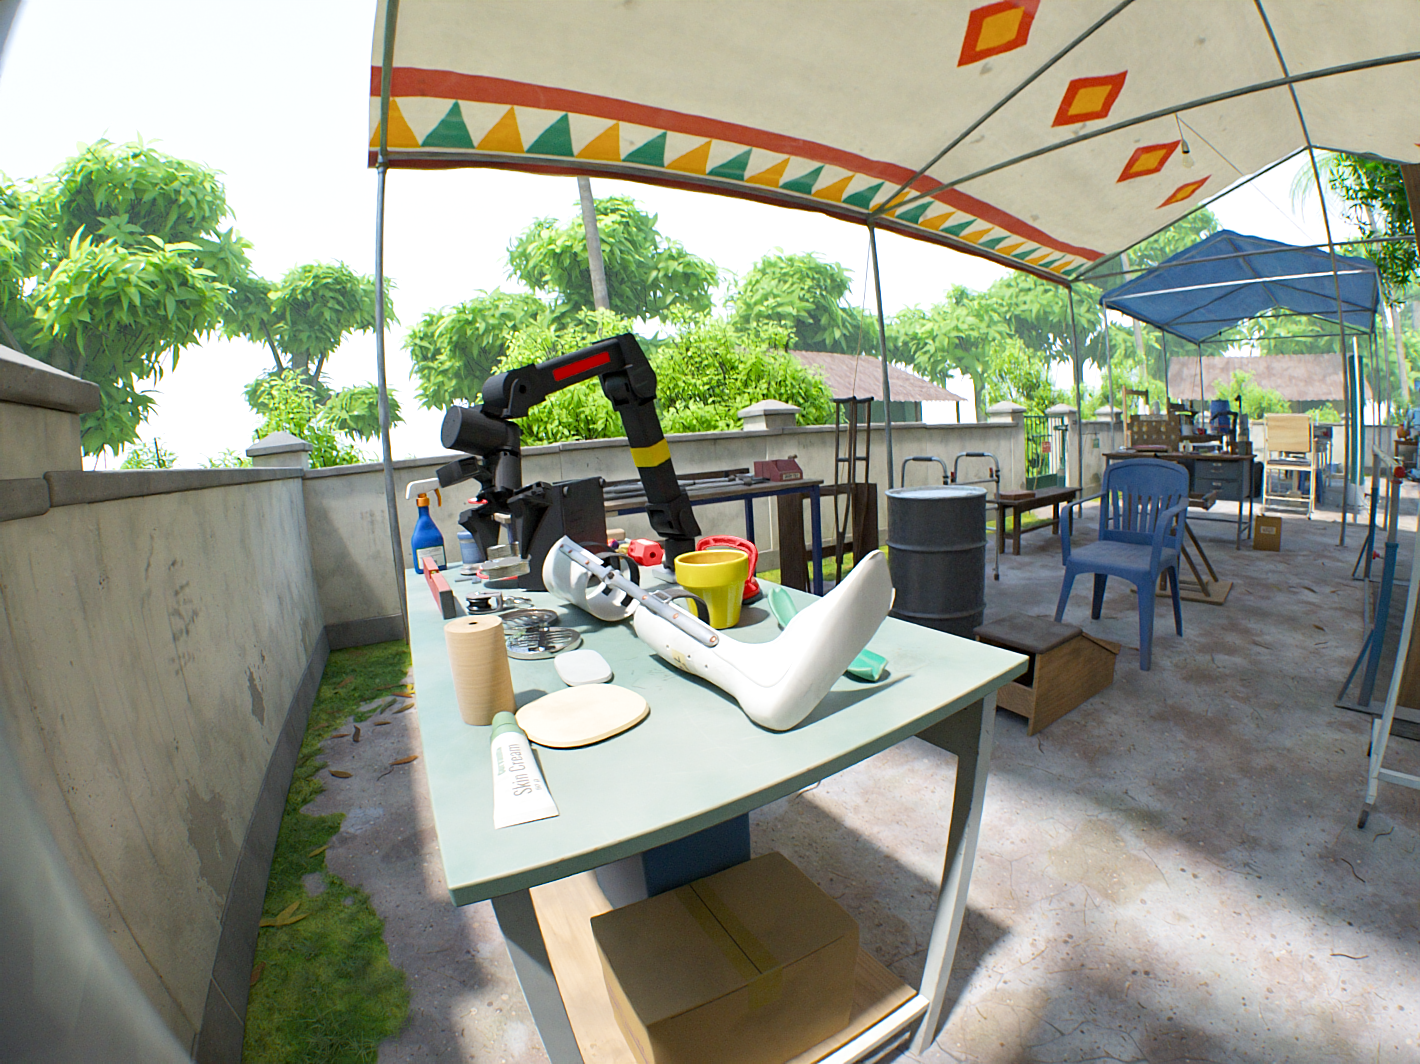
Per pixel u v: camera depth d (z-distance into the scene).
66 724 0.499
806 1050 0.618
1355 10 1.072
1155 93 2.394
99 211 8.957
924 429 5.216
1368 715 1.161
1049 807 1.313
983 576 2.419
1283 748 1.209
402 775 1.725
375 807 1.524
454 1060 0.713
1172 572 2.213
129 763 0.650
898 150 3.069
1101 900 0.939
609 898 0.965
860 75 2.369
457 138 2.396
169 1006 0.481
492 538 0.814
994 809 1.361
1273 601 2.373
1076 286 19.259
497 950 1.007
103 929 0.421
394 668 2.738
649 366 0.993
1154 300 5.960
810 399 6.658
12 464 0.447
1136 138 2.828
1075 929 0.885
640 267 16.761
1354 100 1.723
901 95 2.541
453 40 1.800
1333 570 2.622
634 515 3.892
